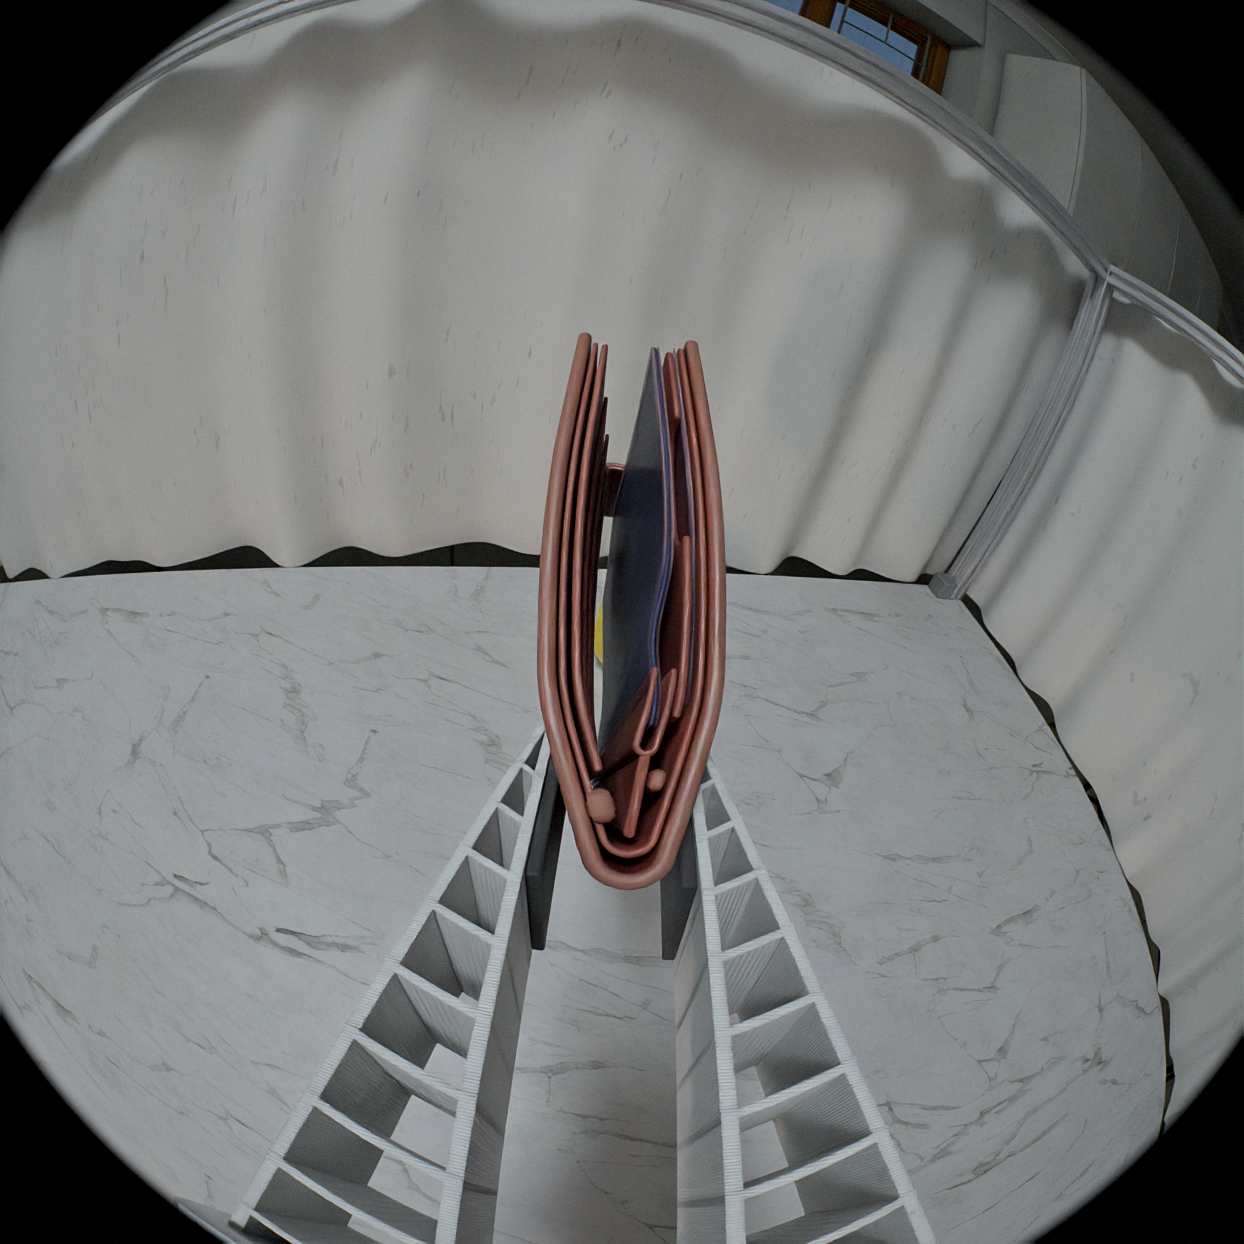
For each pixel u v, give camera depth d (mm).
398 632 416
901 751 443
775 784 391
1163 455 335
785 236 350
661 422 82
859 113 247
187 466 348
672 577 82
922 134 253
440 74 185
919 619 612
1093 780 457
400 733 351
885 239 338
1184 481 320
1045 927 313
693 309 390
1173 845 300
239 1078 140
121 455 296
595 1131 187
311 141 195
